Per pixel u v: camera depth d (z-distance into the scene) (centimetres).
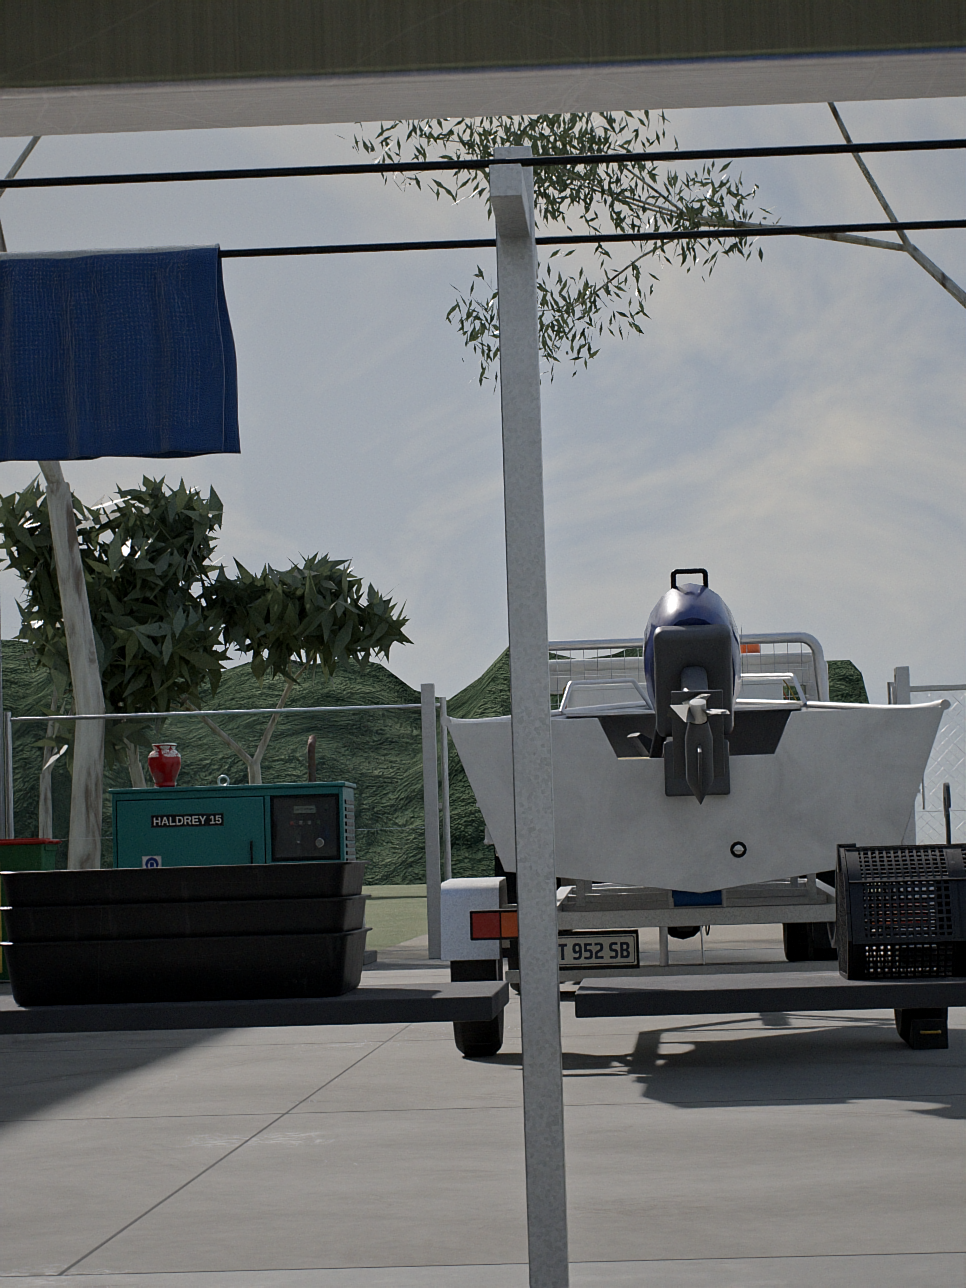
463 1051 1106.0
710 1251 549.2
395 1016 382.2
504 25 39.8
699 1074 986.3
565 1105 879.8
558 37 39.7
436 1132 806.4
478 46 39.8
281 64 39.9
